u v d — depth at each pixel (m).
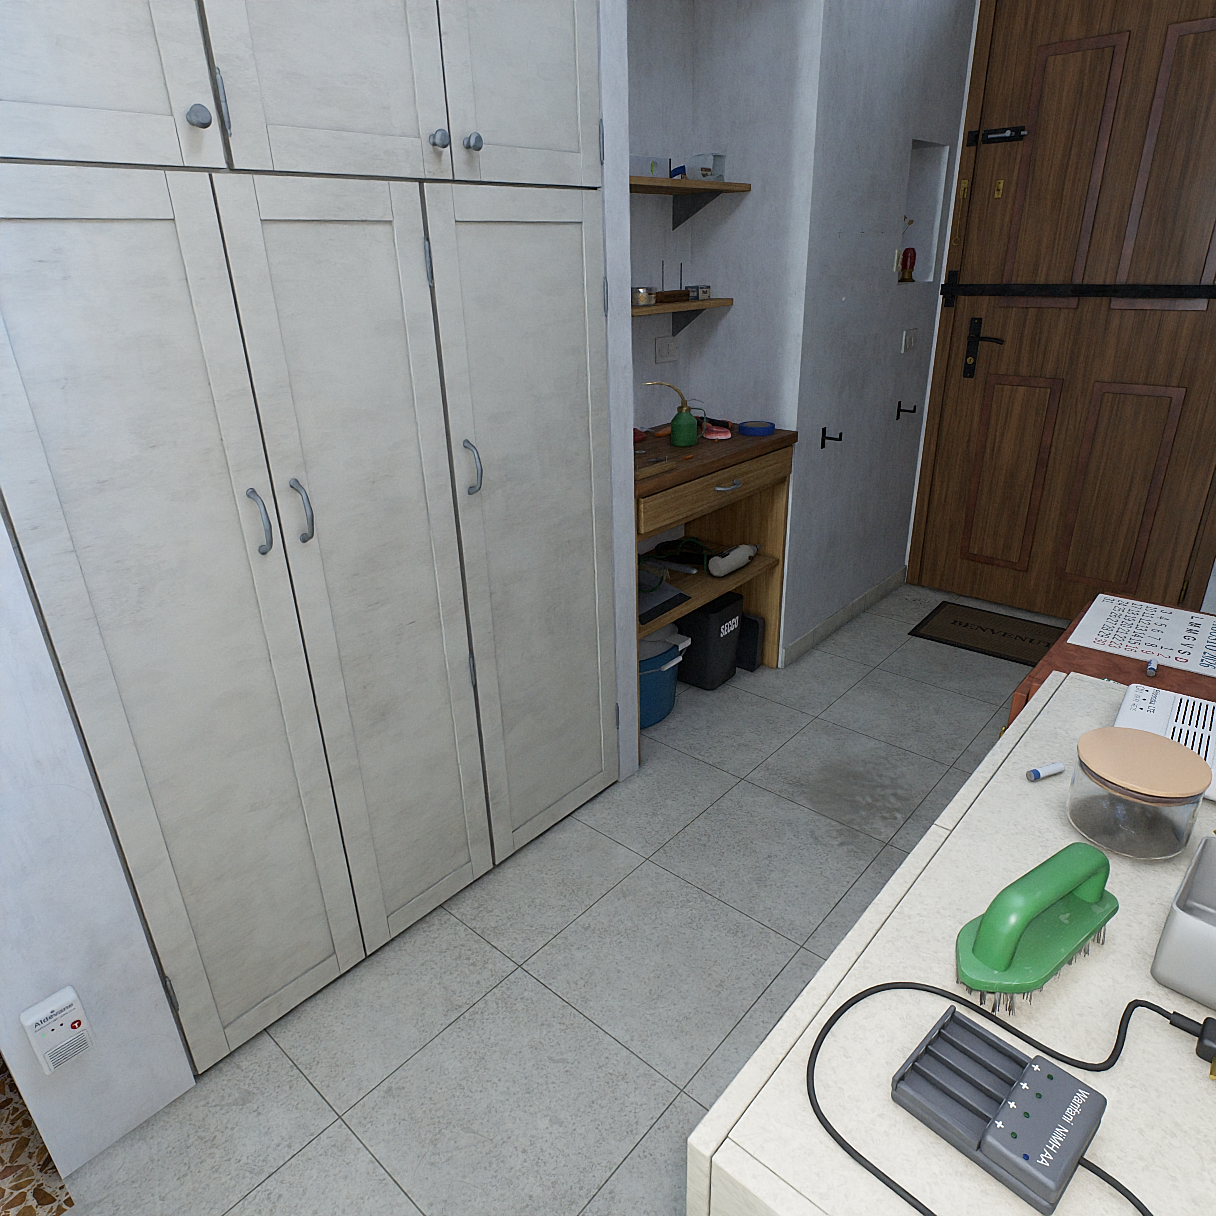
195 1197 1.315
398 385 1.459
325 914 1.634
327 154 1.258
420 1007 1.636
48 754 1.171
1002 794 0.811
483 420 1.625
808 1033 0.571
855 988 0.605
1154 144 2.556
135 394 1.145
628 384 1.916
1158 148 2.549
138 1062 1.398
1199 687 1.109
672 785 2.290
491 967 1.723
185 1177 1.344
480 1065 1.516
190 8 1.076
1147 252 2.650
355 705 1.562
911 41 2.509
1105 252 2.733
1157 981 0.601
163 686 1.277
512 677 1.875
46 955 1.238
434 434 1.537
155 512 1.204
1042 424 3.018
